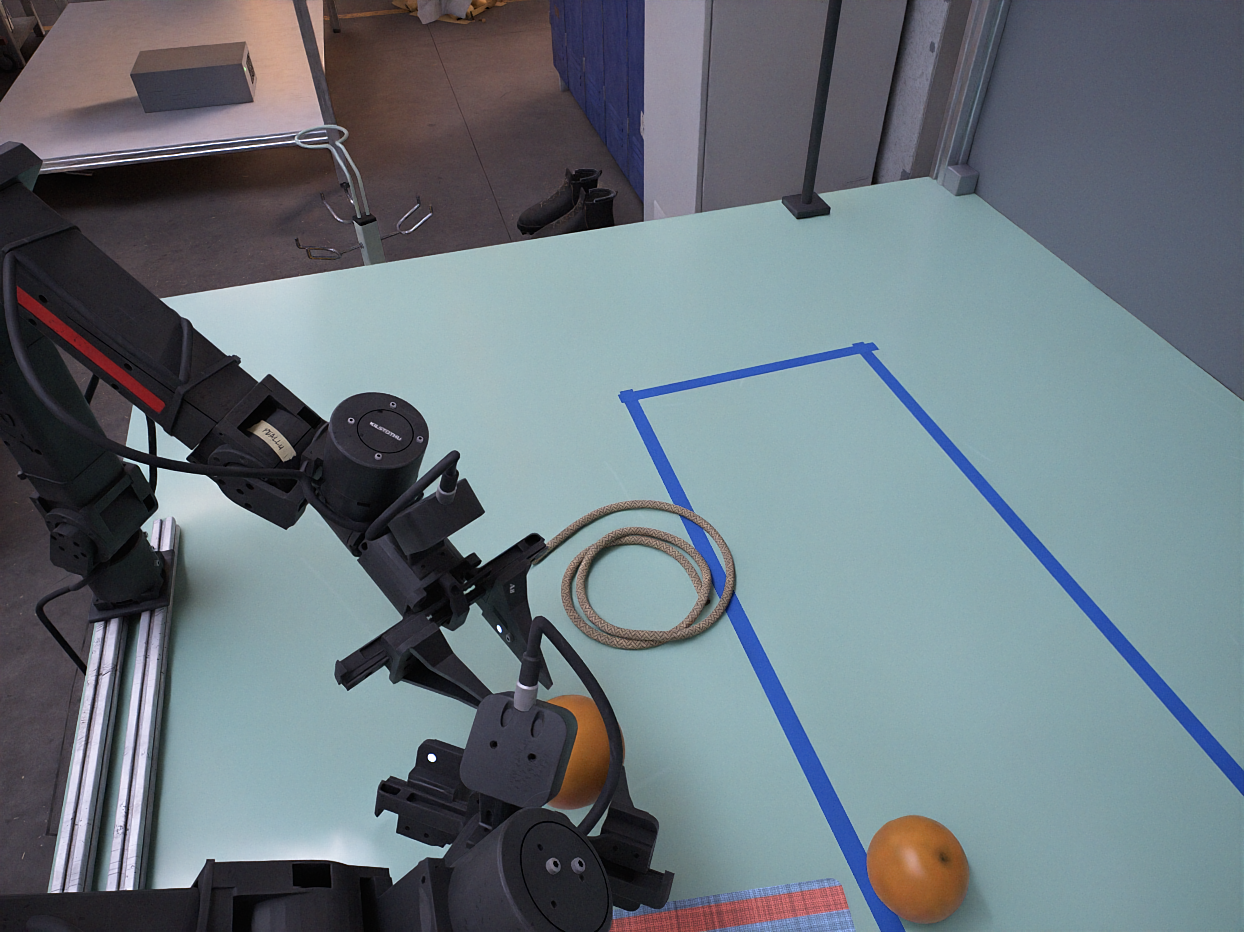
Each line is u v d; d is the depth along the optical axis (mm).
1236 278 1019
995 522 904
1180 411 1030
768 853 660
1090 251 1225
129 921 300
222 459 575
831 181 2322
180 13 4039
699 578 845
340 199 3164
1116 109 1132
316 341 1152
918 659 784
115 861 641
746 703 754
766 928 620
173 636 811
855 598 835
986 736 729
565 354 1125
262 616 826
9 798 1527
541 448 995
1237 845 661
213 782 706
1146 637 799
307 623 820
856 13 2030
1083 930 619
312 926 327
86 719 726
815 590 842
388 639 537
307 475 554
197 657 794
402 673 569
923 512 916
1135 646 792
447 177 3286
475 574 601
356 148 3483
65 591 803
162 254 2891
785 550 880
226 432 558
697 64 2035
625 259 1297
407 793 486
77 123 3116
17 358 469
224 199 3174
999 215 1383
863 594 838
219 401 568
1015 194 1346
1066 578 850
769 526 904
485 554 880
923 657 786
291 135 3055
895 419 1025
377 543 574
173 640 807
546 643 801
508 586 579
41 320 543
